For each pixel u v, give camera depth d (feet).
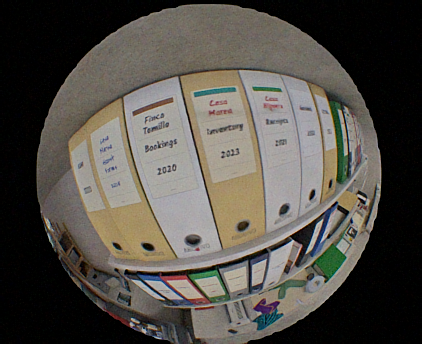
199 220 0.708
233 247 0.789
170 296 0.905
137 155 0.583
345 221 1.258
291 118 0.635
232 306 1.521
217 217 0.727
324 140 0.694
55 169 0.637
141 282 0.775
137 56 0.242
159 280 0.792
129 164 0.585
